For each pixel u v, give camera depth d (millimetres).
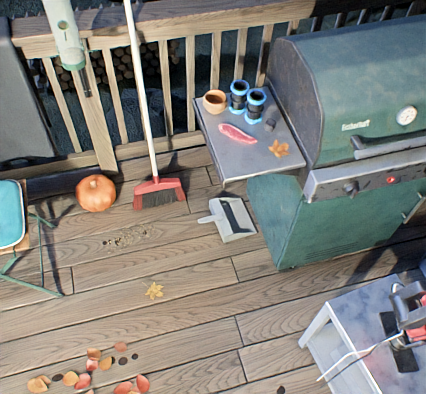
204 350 1943
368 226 1902
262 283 2127
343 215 1739
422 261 2169
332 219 1742
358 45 1368
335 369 1770
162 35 1836
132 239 2244
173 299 2085
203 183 2454
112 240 2238
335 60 1325
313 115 1326
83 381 1852
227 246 2235
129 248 2215
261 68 2189
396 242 2274
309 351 1953
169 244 2233
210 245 2236
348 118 1301
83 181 2283
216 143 1475
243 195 2415
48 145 2087
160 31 1818
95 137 2186
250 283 2125
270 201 1924
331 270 2175
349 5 1971
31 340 1951
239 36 2005
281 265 2012
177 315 2028
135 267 2158
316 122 1316
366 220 1842
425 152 1480
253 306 2061
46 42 1675
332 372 1763
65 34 1339
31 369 1894
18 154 2095
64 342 1949
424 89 1333
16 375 1869
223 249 2225
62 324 1993
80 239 2237
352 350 1462
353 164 1444
